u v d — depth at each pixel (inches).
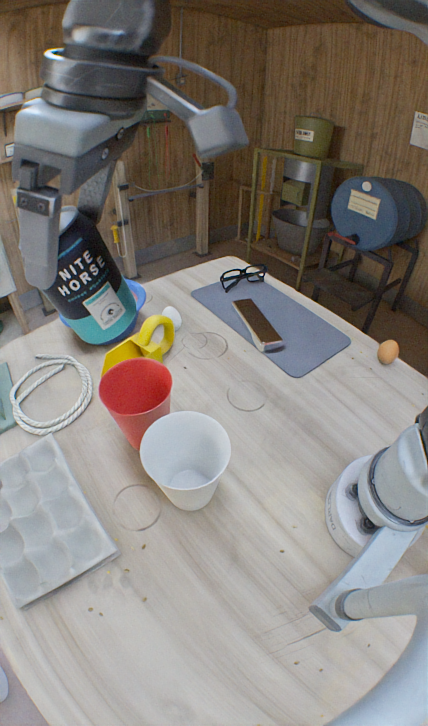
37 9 25.00
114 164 6.21
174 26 48.75
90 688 7.70
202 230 101.66
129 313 9.08
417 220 61.27
